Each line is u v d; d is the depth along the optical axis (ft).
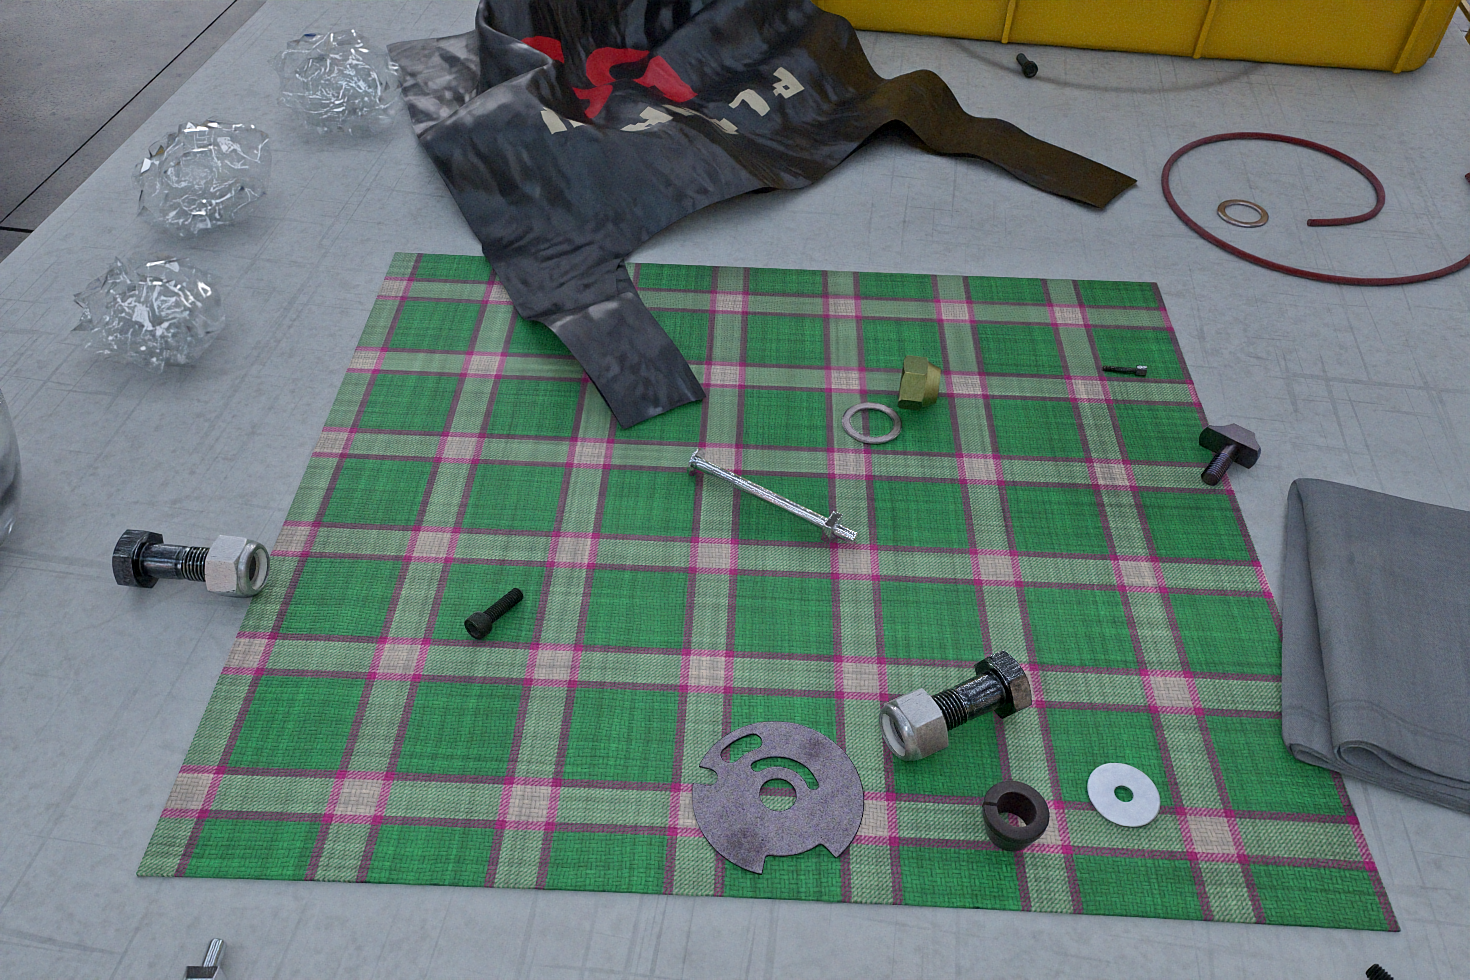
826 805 1.355
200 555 1.525
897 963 1.240
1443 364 1.964
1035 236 2.204
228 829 1.323
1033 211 2.264
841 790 1.369
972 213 2.255
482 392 1.849
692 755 1.402
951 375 1.907
